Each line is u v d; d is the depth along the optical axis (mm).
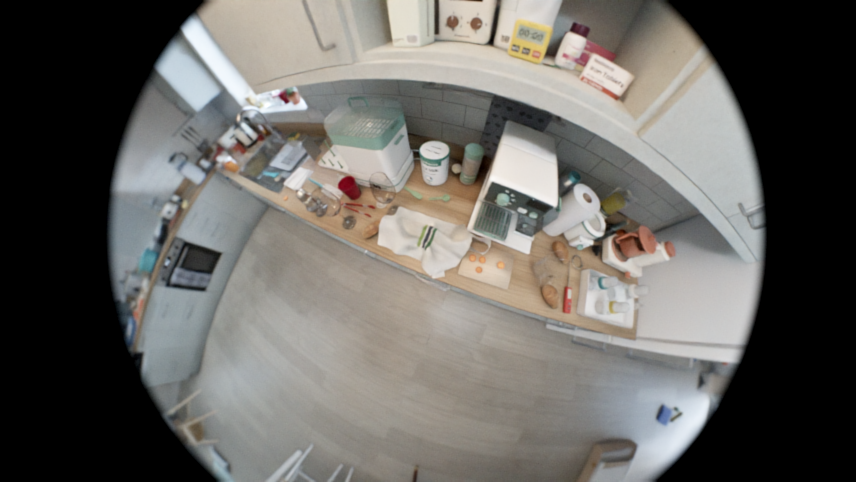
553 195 322
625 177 445
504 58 200
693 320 241
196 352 861
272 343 1154
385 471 739
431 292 1411
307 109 723
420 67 226
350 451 805
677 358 879
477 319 1320
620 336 456
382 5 181
